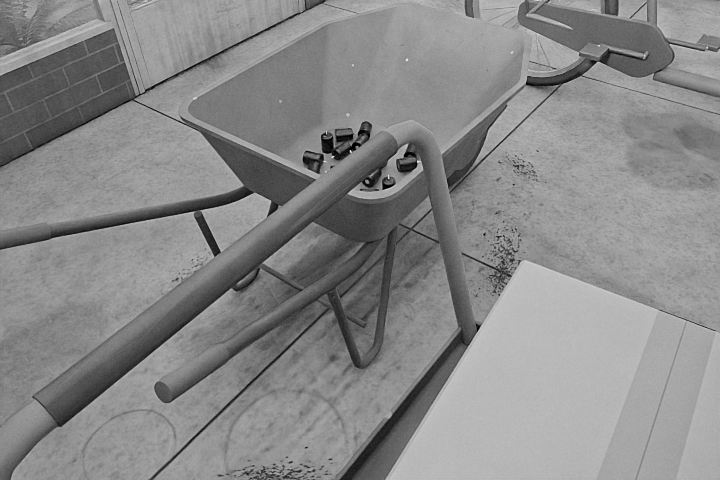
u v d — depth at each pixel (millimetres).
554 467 447
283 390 1566
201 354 981
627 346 525
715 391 490
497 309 561
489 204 2089
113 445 1467
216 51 2991
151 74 2745
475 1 2616
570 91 2634
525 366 514
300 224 537
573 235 1961
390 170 1648
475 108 1695
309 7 3386
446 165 1440
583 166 2232
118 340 433
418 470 449
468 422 477
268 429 1485
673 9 3229
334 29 1799
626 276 1821
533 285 581
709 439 460
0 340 1718
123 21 2536
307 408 1525
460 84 1740
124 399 1561
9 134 2333
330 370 1607
